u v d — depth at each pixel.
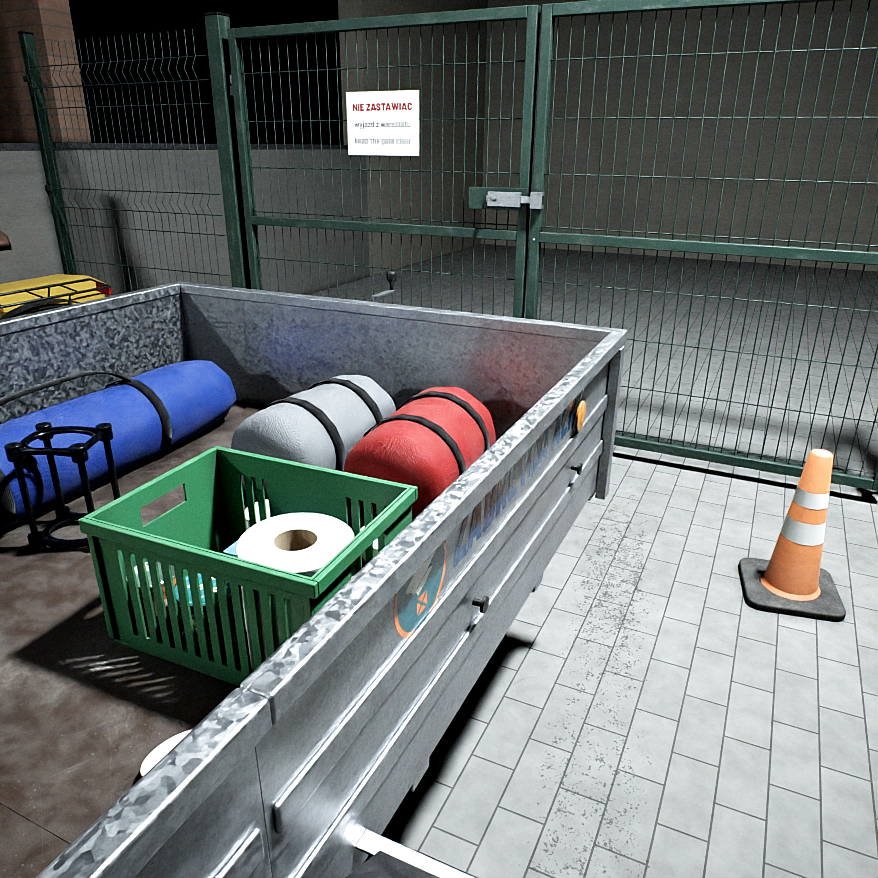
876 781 1.487
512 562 1.130
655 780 1.490
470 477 0.867
